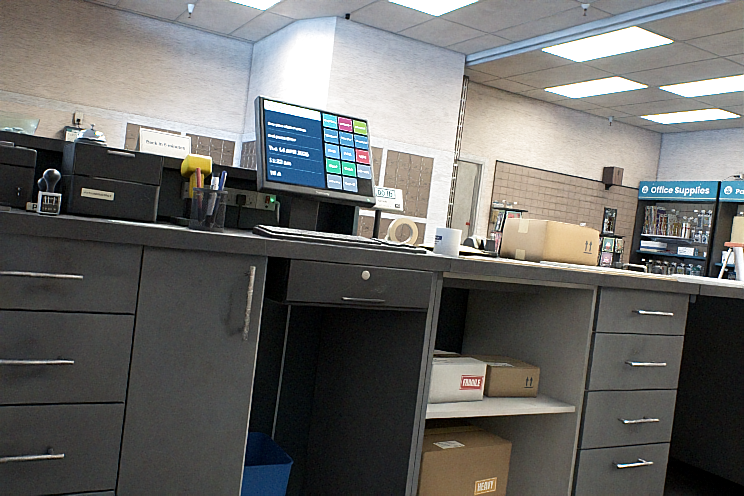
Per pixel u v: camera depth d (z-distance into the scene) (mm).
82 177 1542
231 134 7910
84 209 1549
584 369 2146
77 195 1539
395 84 6930
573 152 9510
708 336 3075
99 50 7150
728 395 2969
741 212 9022
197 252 1479
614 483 2232
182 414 1492
